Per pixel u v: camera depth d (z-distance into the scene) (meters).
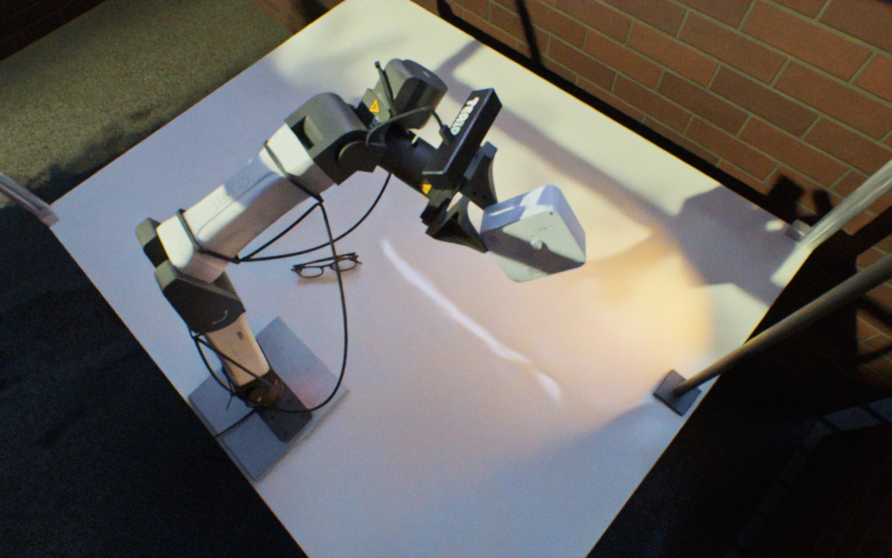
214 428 0.880
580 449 0.843
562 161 1.108
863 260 1.123
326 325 0.972
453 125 0.505
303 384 0.905
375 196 1.099
